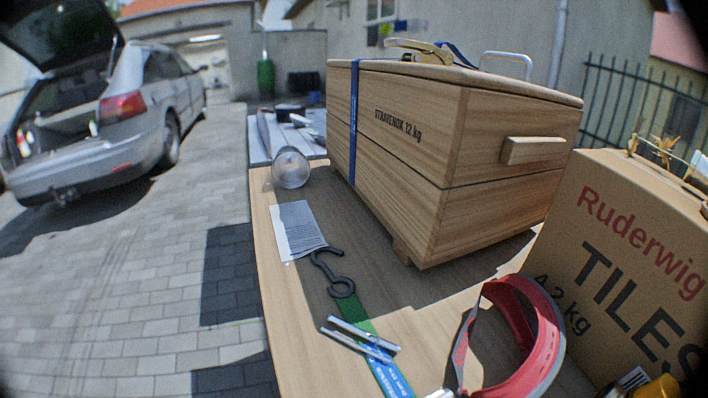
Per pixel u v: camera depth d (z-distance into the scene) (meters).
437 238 0.280
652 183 0.136
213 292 1.165
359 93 0.379
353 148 0.438
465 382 0.196
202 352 0.880
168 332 0.930
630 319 0.133
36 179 1.199
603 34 1.444
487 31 2.011
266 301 0.283
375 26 3.620
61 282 1.014
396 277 0.321
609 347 0.150
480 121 0.216
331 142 0.560
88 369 0.661
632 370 0.118
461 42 2.379
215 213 1.775
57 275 1.050
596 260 0.175
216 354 0.884
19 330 0.640
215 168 2.484
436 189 0.249
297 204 0.467
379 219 0.391
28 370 0.506
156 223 1.632
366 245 0.376
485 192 0.272
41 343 0.653
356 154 0.435
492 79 0.196
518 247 0.367
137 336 0.875
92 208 1.763
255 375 0.830
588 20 1.300
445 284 0.309
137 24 4.393
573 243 0.202
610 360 0.145
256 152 0.878
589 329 0.176
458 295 0.292
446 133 0.220
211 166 2.531
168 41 5.669
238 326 1.015
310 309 0.277
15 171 1.082
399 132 0.295
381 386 0.199
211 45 9.795
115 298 1.025
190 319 1.011
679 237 0.094
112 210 1.751
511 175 0.277
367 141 0.384
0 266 0.933
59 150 1.291
